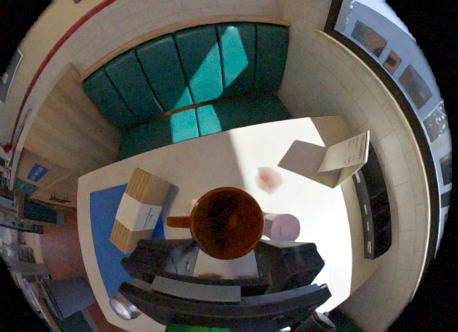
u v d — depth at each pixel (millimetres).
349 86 252
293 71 520
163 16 297
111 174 326
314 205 258
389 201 166
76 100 363
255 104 723
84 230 270
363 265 164
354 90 238
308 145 307
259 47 453
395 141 134
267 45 440
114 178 321
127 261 50
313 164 290
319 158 293
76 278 637
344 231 222
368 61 138
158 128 719
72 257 823
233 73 573
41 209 623
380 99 149
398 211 122
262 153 310
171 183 303
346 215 235
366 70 152
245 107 718
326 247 218
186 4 267
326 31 220
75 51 213
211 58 485
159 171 315
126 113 621
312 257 54
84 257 236
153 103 630
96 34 217
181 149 330
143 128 740
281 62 525
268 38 406
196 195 290
